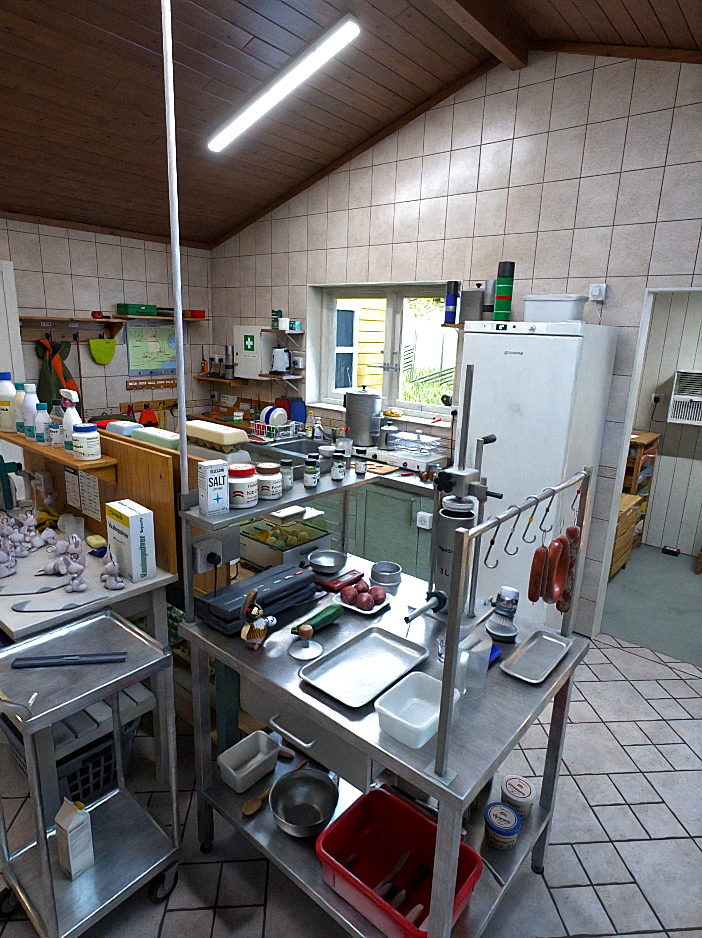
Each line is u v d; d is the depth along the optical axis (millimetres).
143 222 4399
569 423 2649
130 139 3305
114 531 1981
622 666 3123
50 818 1851
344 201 4050
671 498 4792
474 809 1826
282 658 1566
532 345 2682
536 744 2504
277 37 2725
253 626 1589
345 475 2099
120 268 4507
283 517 2165
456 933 1447
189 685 2476
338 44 2751
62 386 4207
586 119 2953
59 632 1688
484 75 3257
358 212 3987
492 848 1690
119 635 1687
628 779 2324
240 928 1696
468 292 3285
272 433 4431
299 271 4445
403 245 3794
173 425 5149
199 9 2468
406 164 3678
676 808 2189
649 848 2013
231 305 5045
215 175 3904
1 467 2558
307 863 1621
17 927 1676
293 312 4562
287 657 1572
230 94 3078
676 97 2688
